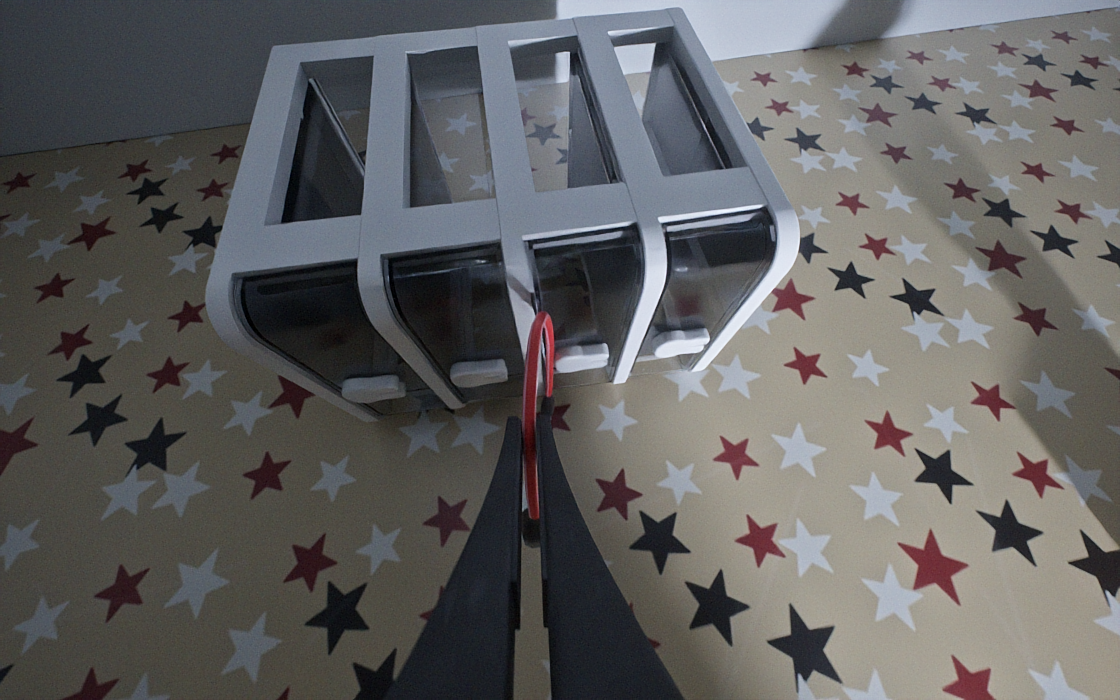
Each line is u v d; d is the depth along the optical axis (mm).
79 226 370
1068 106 434
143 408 293
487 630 68
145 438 283
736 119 192
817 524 255
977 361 304
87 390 299
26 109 381
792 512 258
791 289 333
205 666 226
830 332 315
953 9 479
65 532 257
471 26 394
